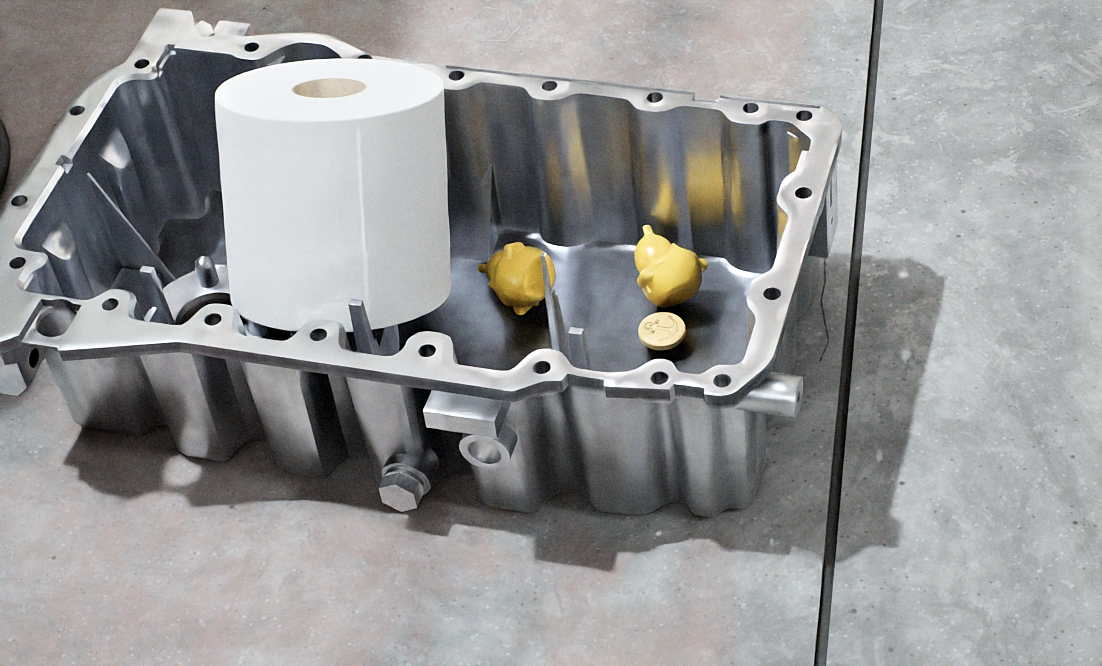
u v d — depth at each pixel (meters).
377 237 1.151
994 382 1.193
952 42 1.386
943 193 1.296
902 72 1.372
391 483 1.144
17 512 1.205
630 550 1.142
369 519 1.175
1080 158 1.303
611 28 1.432
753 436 1.109
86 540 1.186
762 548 1.134
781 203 1.142
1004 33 1.387
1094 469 1.145
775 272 1.109
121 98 1.276
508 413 1.100
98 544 1.183
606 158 1.246
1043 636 1.079
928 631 1.088
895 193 1.300
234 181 1.160
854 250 1.277
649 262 1.236
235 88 1.182
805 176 1.154
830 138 1.172
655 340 1.216
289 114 1.134
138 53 1.285
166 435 1.232
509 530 1.159
